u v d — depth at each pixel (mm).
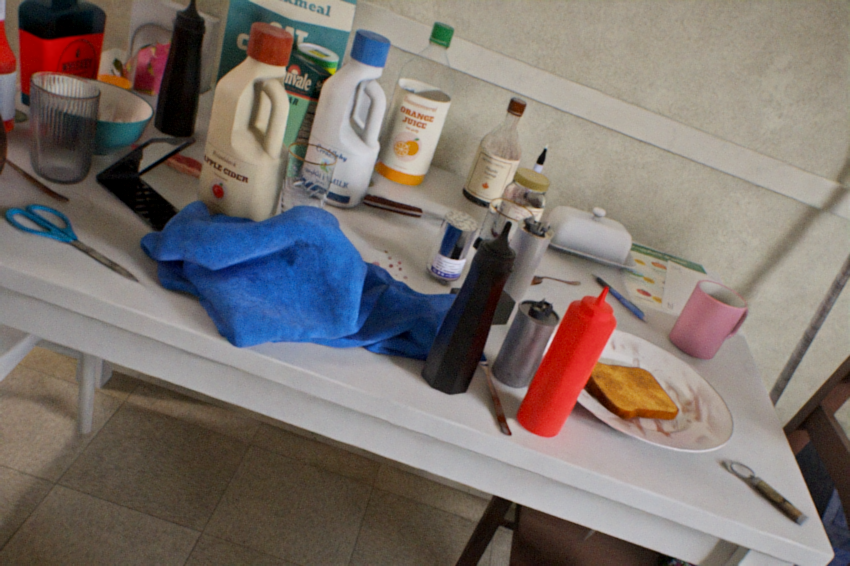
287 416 975
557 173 1565
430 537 1832
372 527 1798
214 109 1049
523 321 952
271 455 1880
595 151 1534
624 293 1361
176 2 1490
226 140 1053
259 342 879
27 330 957
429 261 1154
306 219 900
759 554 967
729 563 999
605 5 1399
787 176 1498
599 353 875
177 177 1168
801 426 1395
